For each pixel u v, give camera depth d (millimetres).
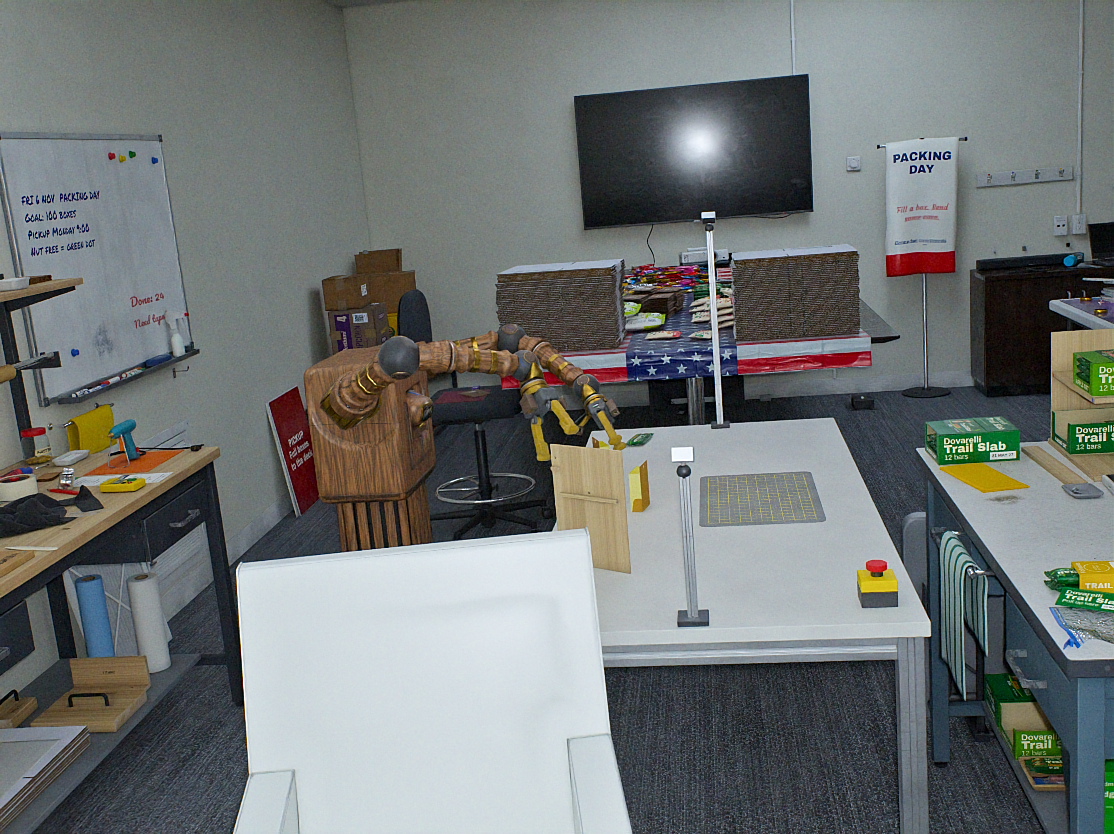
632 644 2305
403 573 2116
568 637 2110
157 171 4902
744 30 7445
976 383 7671
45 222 4049
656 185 7636
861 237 7640
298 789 2060
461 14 7617
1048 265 7441
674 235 7770
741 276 4529
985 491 2649
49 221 4074
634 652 2330
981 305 7319
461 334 8076
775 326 4554
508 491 6220
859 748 3326
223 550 3831
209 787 3425
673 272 6574
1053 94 7327
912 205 7377
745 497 3089
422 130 7805
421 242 7969
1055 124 7363
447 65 7696
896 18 7332
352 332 6670
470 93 7718
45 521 3015
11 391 3781
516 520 5396
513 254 7916
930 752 3274
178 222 5106
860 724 3459
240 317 5717
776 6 7394
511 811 2061
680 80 7554
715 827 3002
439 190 7879
